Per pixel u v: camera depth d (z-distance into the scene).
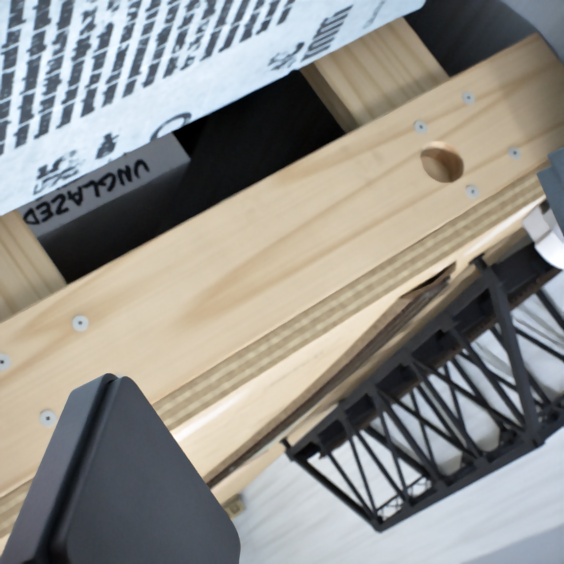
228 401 0.593
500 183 0.667
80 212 0.678
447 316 0.789
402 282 0.625
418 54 0.711
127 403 0.146
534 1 0.712
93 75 0.503
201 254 0.599
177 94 0.583
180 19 0.509
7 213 0.599
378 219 0.636
